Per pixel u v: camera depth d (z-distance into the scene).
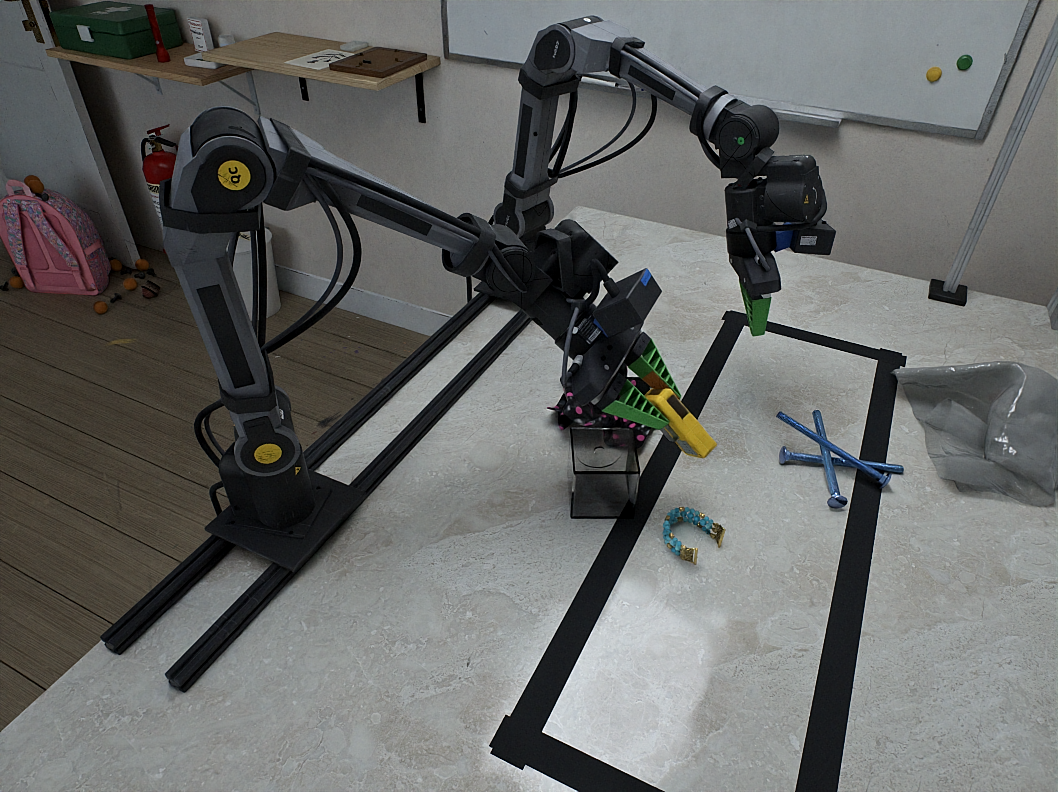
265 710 0.669
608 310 0.728
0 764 0.627
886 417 1.019
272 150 0.559
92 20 2.268
